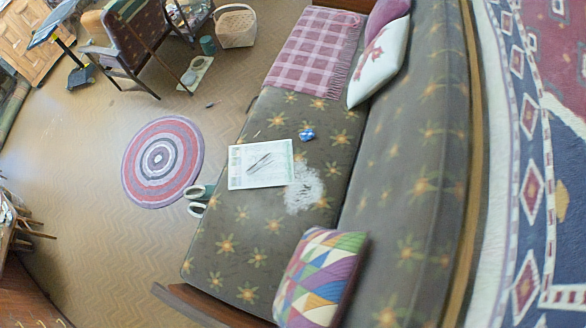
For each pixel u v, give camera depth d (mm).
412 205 533
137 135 1732
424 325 383
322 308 554
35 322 886
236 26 2063
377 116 994
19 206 1529
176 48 2079
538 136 338
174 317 1236
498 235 419
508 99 474
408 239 492
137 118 1807
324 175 1045
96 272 1358
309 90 1210
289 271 767
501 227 417
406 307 409
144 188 1559
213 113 1739
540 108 344
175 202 1510
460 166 496
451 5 713
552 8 285
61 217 1539
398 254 500
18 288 1029
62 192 1626
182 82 1832
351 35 1354
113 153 1707
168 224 1459
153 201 1516
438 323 407
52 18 1586
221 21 1941
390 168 711
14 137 2012
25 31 1721
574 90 244
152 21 1521
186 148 1639
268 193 1049
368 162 887
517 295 281
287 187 1049
